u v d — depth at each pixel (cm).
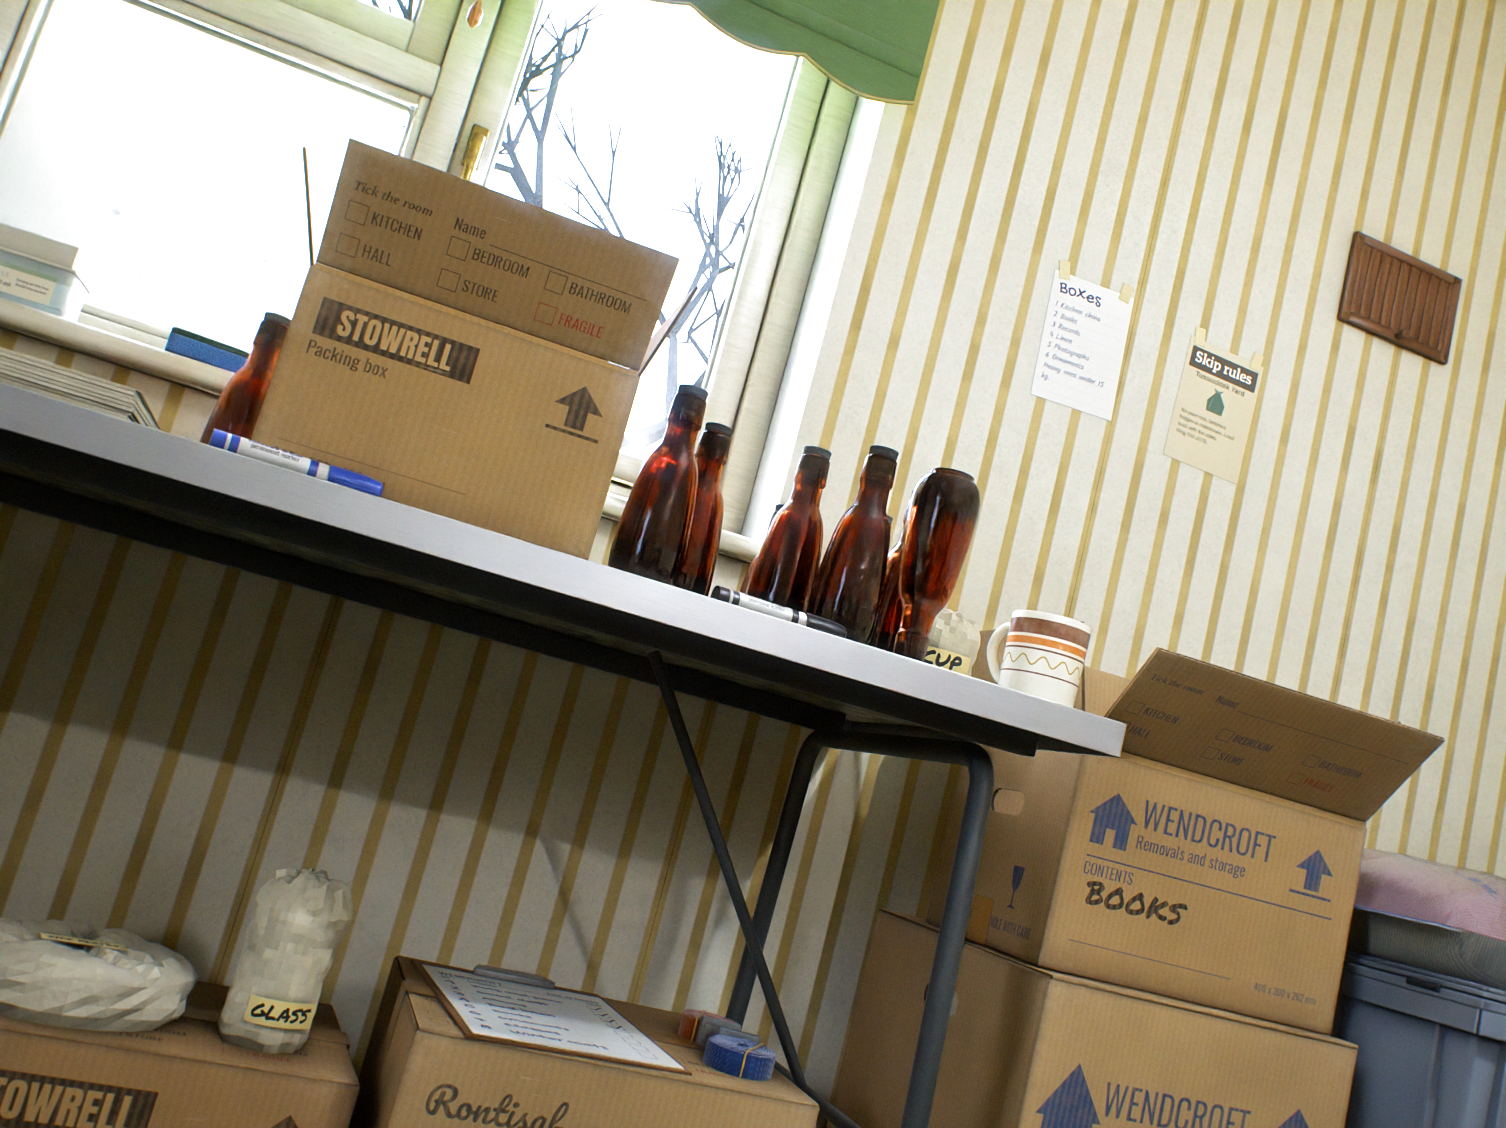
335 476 109.9
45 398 100.1
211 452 103.6
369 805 170.6
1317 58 231.8
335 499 106.4
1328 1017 157.8
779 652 117.7
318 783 168.8
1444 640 230.8
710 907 184.2
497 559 110.2
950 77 207.3
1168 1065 146.7
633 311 121.6
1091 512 209.4
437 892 172.5
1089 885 150.0
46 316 158.8
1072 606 206.9
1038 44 213.1
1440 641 230.4
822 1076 187.6
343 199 114.4
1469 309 238.7
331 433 115.3
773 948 186.7
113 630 162.5
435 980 140.0
